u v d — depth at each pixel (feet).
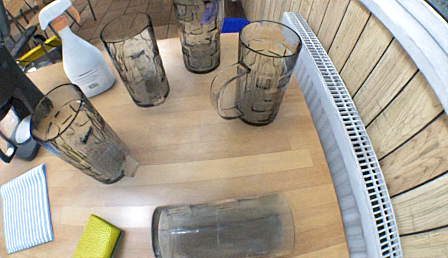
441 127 0.794
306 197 1.205
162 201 1.196
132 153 1.349
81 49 1.236
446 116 0.750
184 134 1.422
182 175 1.280
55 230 1.052
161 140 1.399
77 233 1.061
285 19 2.260
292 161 1.324
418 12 0.972
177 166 1.308
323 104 1.716
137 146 1.375
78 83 1.417
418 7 0.954
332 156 1.639
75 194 1.189
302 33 2.062
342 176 1.491
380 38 1.208
